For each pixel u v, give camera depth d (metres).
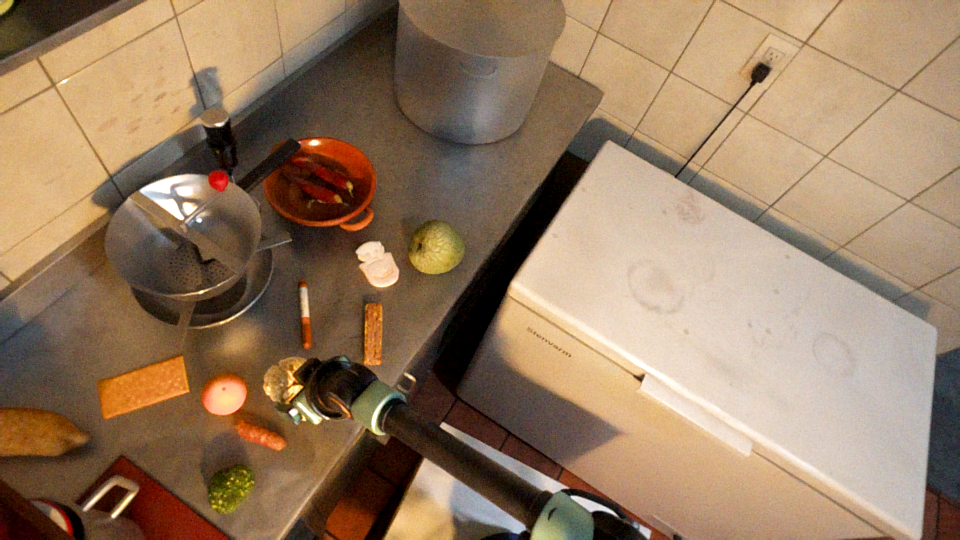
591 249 1.213
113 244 0.808
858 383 1.160
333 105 1.253
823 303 1.255
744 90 1.263
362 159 1.117
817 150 1.271
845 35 1.082
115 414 0.840
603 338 1.107
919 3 0.989
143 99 0.871
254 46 1.028
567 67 1.474
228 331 0.943
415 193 1.167
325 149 1.133
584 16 1.345
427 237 1.008
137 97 0.859
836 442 1.079
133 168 0.930
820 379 1.148
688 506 1.454
